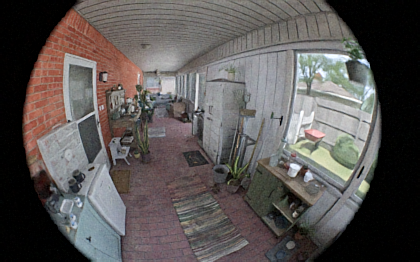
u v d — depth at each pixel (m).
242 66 2.124
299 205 0.976
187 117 5.680
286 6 0.677
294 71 1.192
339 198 0.576
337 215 0.509
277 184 1.074
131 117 2.709
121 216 1.024
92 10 0.590
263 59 1.615
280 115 1.487
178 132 4.233
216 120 2.343
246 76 2.065
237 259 0.738
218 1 0.907
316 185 0.785
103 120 1.995
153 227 1.121
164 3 0.927
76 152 0.778
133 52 2.996
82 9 0.461
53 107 0.614
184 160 2.685
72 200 0.467
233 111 2.208
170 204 1.538
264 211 1.191
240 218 1.327
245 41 1.808
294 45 1.035
